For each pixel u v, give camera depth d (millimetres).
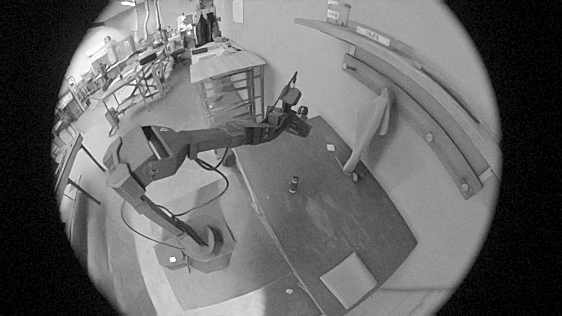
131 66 2334
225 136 287
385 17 304
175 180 1589
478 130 107
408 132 436
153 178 156
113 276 700
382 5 280
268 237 499
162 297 774
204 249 381
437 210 352
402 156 489
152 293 765
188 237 315
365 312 535
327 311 328
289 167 682
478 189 178
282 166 684
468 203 219
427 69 194
